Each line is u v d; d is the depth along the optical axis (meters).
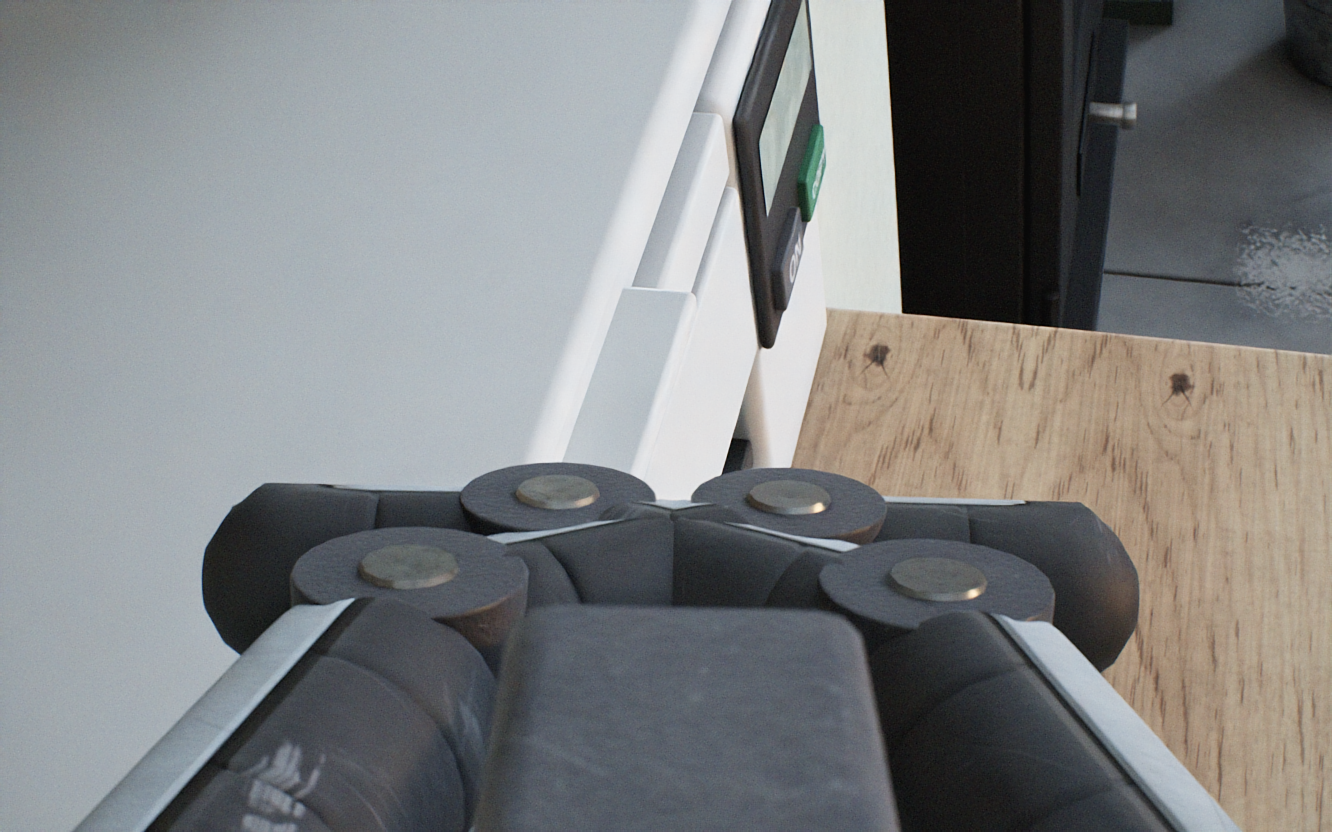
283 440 0.410
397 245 0.445
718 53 0.509
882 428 0.639
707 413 0.499
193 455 0.411
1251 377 0.633
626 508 0.162
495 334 0.423
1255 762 0.541
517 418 0.406
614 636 0.078
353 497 0.165
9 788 0.360
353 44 0.498
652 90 0.470
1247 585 0.580
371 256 0.444
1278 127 1.777
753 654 0.077
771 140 0.529
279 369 0.424
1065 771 0.120
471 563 0.151
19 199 0.475
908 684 0.136
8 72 0.512
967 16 1.239
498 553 0.153
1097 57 1.689
